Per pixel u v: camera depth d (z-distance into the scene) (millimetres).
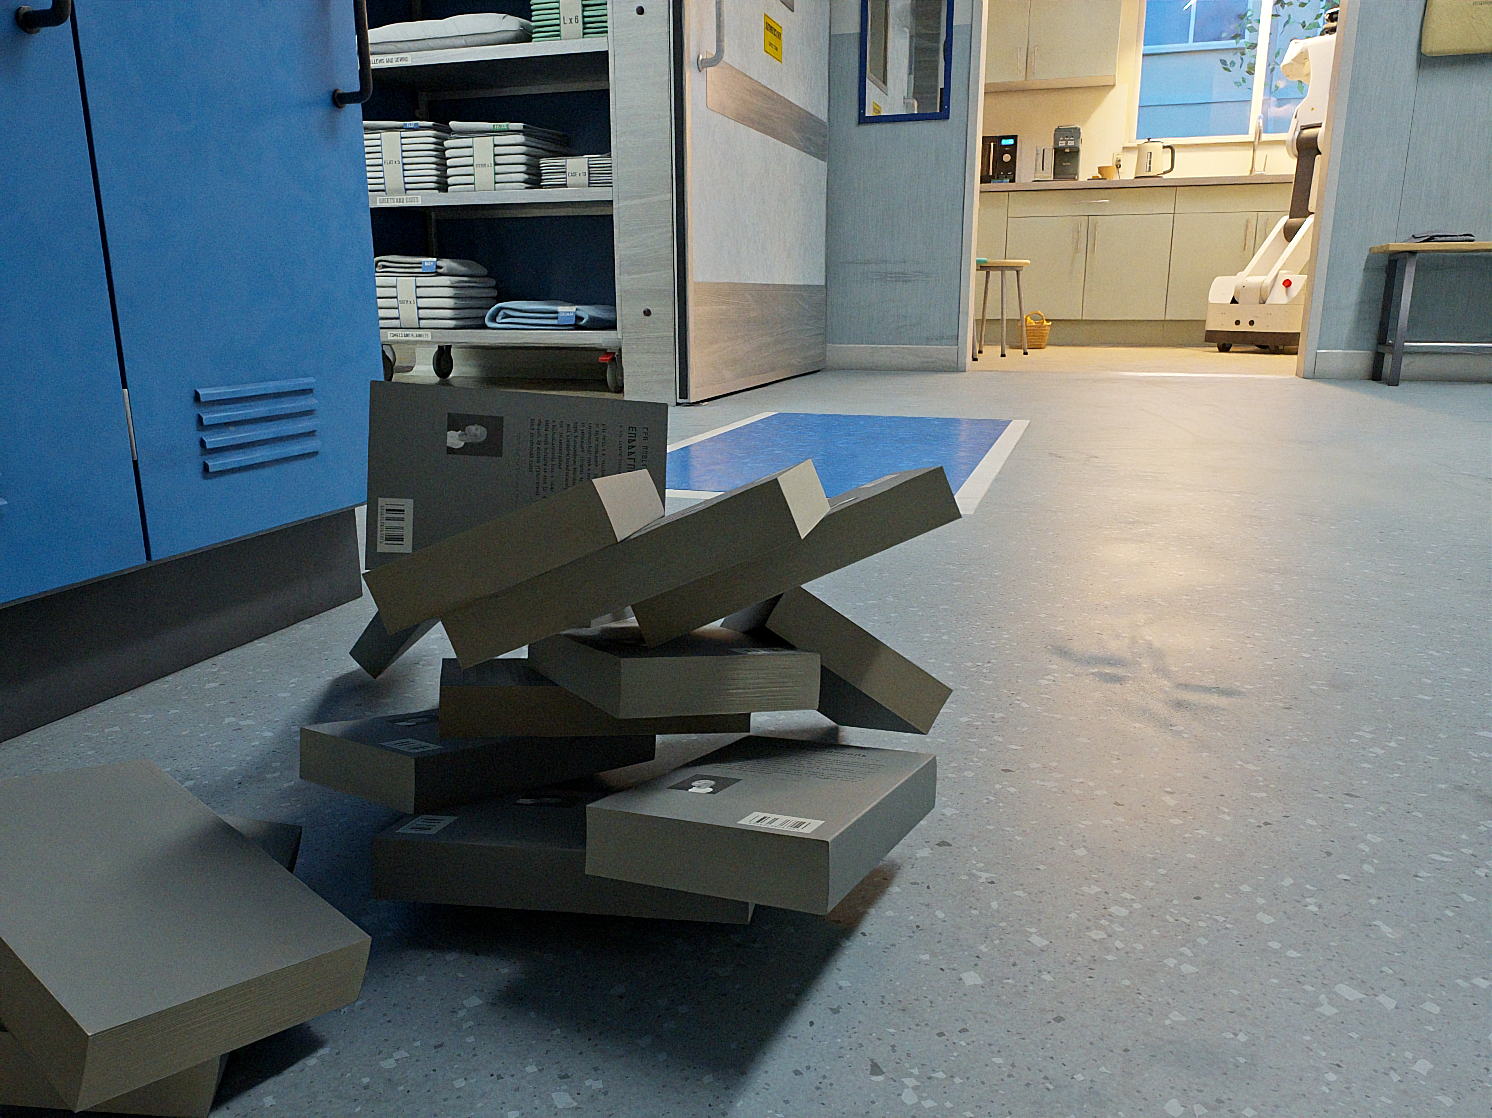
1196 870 576
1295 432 2382
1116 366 4543
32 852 435
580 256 3807
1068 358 5109
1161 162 6145
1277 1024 455
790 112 3618
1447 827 622
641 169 2865
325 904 454
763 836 431
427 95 3831
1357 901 547
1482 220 3610
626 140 2859
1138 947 509
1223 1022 456
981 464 1921
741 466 1898
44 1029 367
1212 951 505
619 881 493
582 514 463
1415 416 2683
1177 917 533
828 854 421
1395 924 527
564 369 3993
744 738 616
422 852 504
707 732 636
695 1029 453
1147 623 1007
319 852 597
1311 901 547
